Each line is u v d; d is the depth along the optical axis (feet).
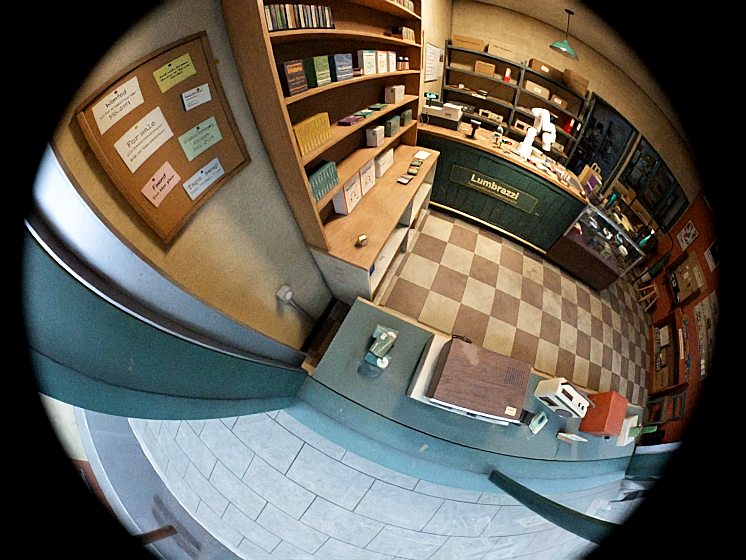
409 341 3.250
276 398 2.263
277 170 2.009
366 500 2.946
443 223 6.873
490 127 7.566
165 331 0.736
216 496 2.414
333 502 2.903
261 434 3.820
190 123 0.867
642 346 3.199
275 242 2.651
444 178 5.787
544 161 4.112
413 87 3.391
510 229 5.919
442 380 2.067
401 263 6.123
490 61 4.399
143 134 0.532
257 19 0.403
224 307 2.147
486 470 1.988
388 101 3.000
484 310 5.239
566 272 5.630
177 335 0.818
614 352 3.702
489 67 4.309
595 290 5.090
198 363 0.995
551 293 5.287
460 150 4.699
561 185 3.546
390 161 4.274
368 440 2.492
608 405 1.433
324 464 3.499
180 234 1.304
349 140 3.027
